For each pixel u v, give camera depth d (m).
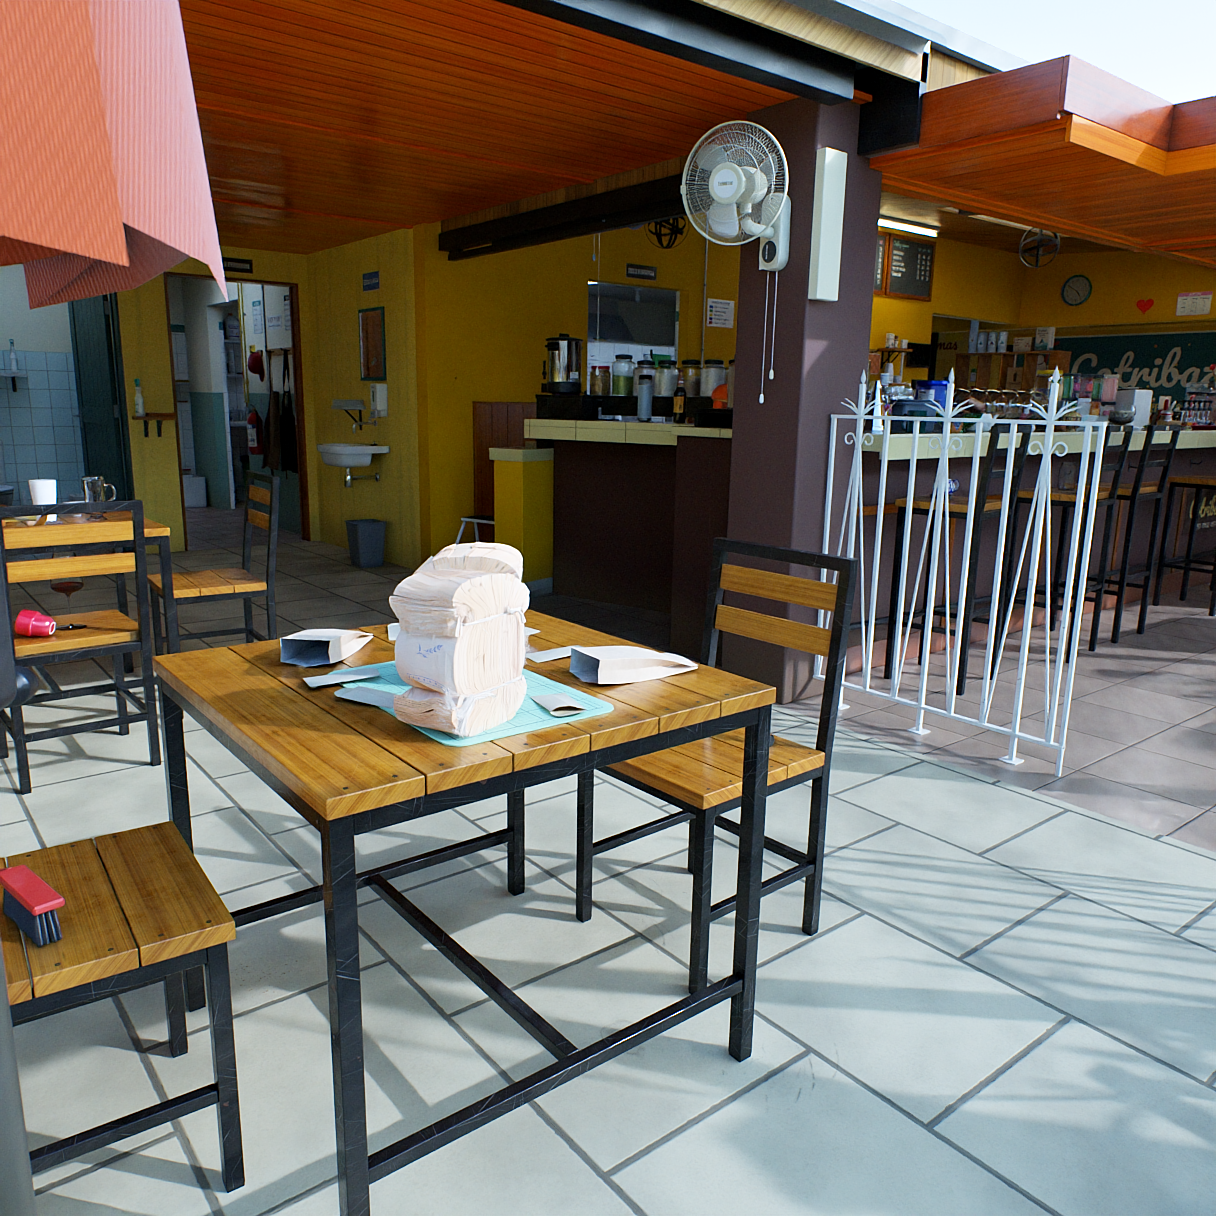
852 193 3.583
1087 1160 1.559
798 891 2.402
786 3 2.883
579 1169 1.522
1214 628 5.395
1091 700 4.020
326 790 1.175
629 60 3.110
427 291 6.183
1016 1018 1.918
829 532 3.862
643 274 7.234
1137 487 4.824
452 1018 1.886
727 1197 1.473
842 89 3.239
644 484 5.479
